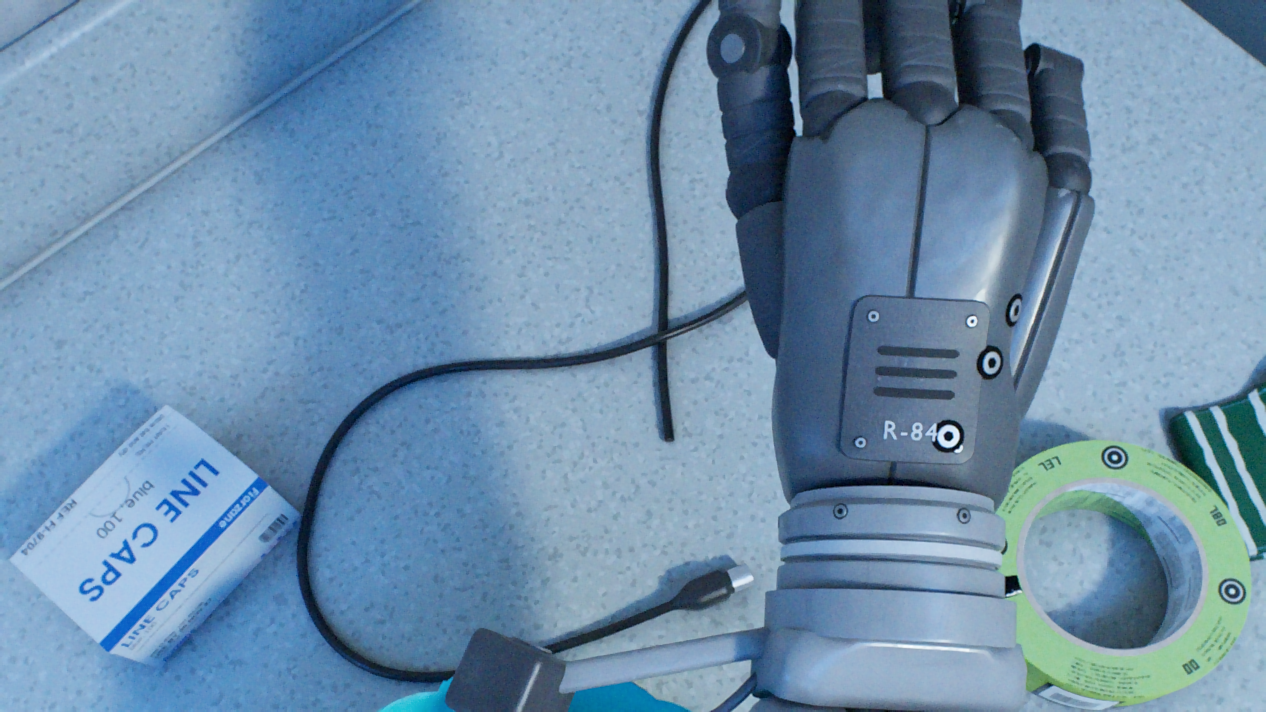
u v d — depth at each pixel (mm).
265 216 583
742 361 545
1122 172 569
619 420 538
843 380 263
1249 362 532
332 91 607
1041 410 529
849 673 260
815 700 262
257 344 559
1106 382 532
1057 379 534
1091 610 498
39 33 502
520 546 519
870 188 252
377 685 501
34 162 536
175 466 491
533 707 267
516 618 508
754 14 268
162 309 568
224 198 588
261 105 601
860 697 263
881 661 260
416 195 583
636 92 598
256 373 554
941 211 253
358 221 580
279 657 507
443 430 540
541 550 518
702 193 576
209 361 557
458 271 568
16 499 538
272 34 575
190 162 596
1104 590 500
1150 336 539
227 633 512
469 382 548
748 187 277
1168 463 480
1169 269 550
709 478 526
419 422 542
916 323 258
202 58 557
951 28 283
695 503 522
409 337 557
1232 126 575
